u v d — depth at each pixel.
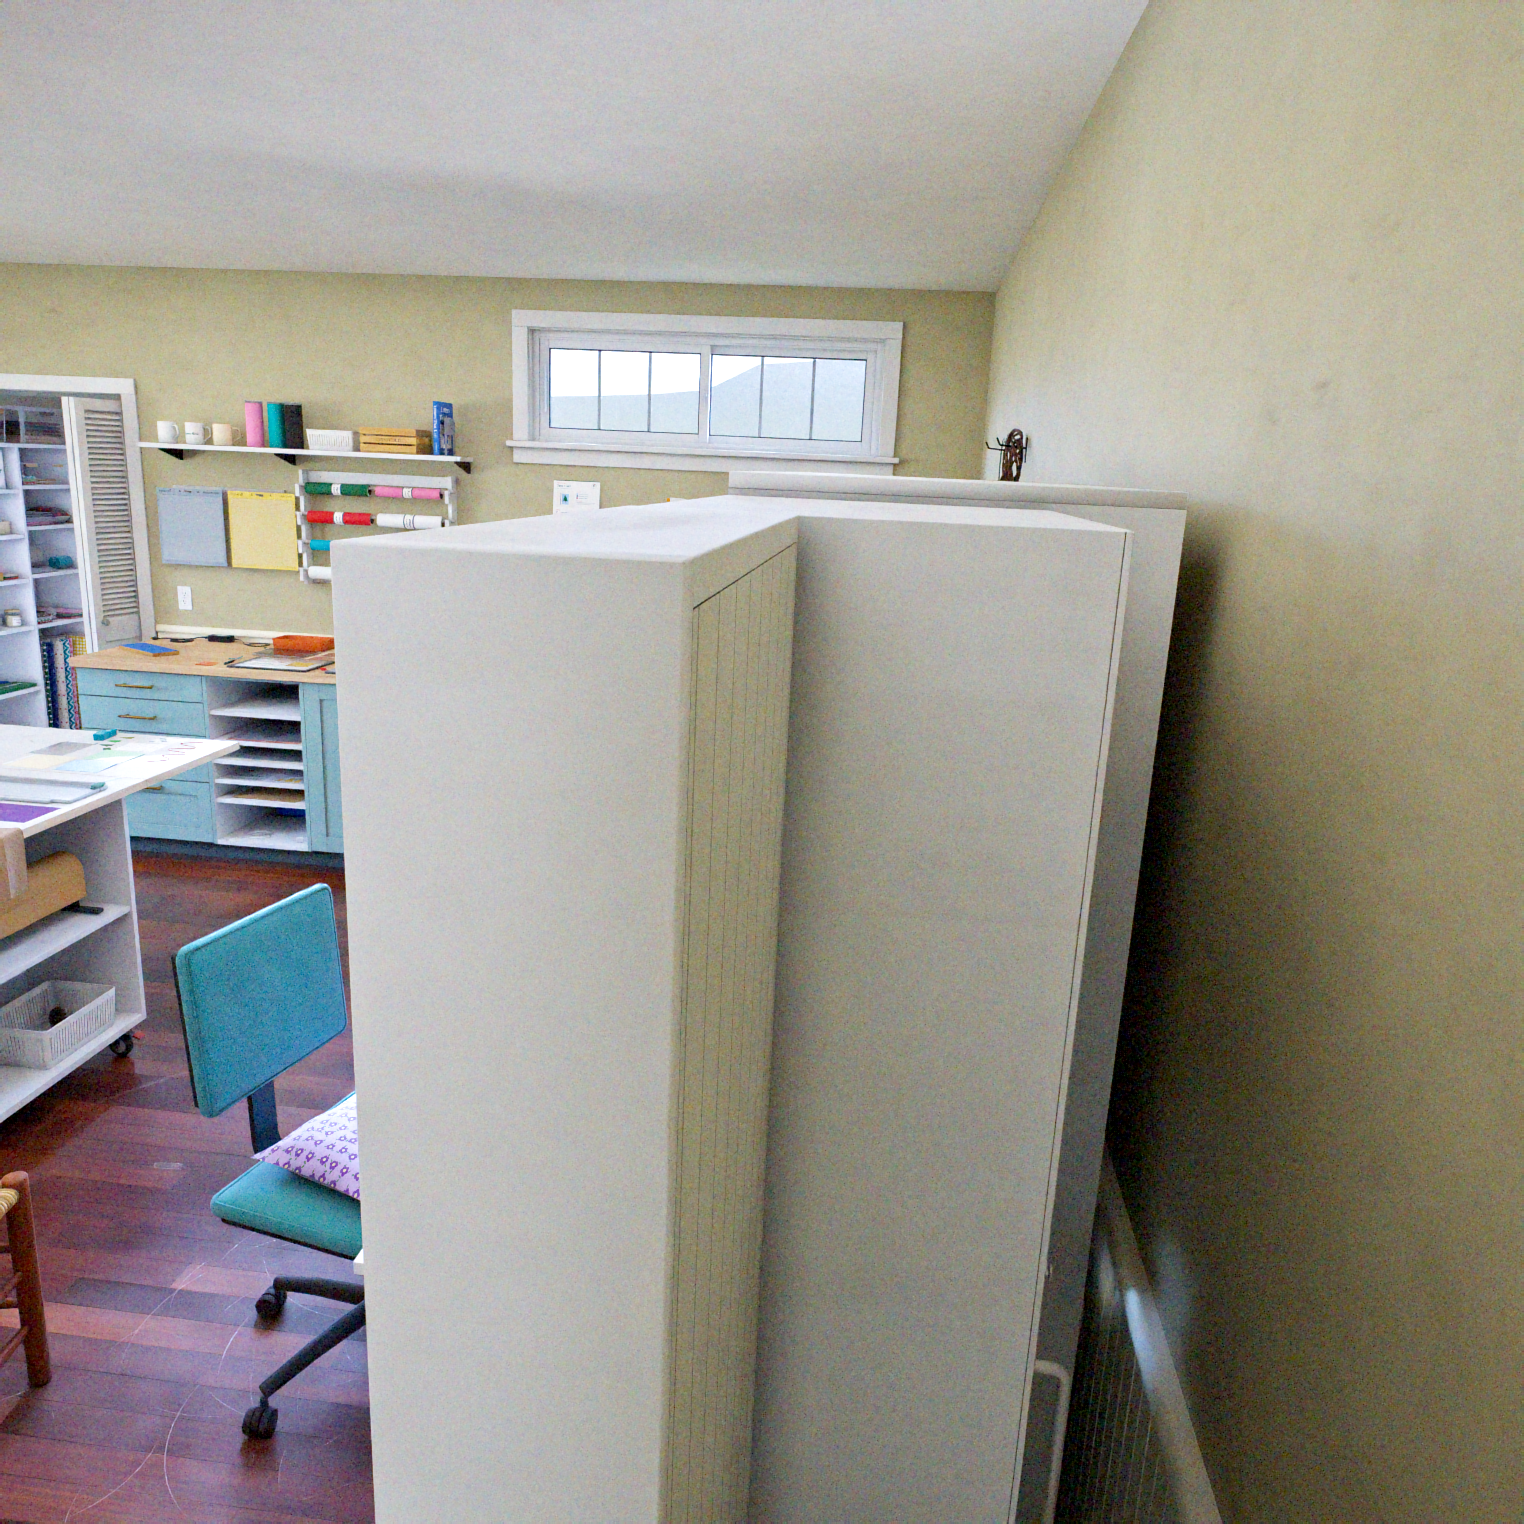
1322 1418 0.828
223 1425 2.238
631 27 2.113
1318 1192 0.864
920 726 0.818
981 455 5.091
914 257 4.230
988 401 4.940
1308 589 0.974
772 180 3.191
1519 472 0.655
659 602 0.371
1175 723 1.386
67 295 5.387
